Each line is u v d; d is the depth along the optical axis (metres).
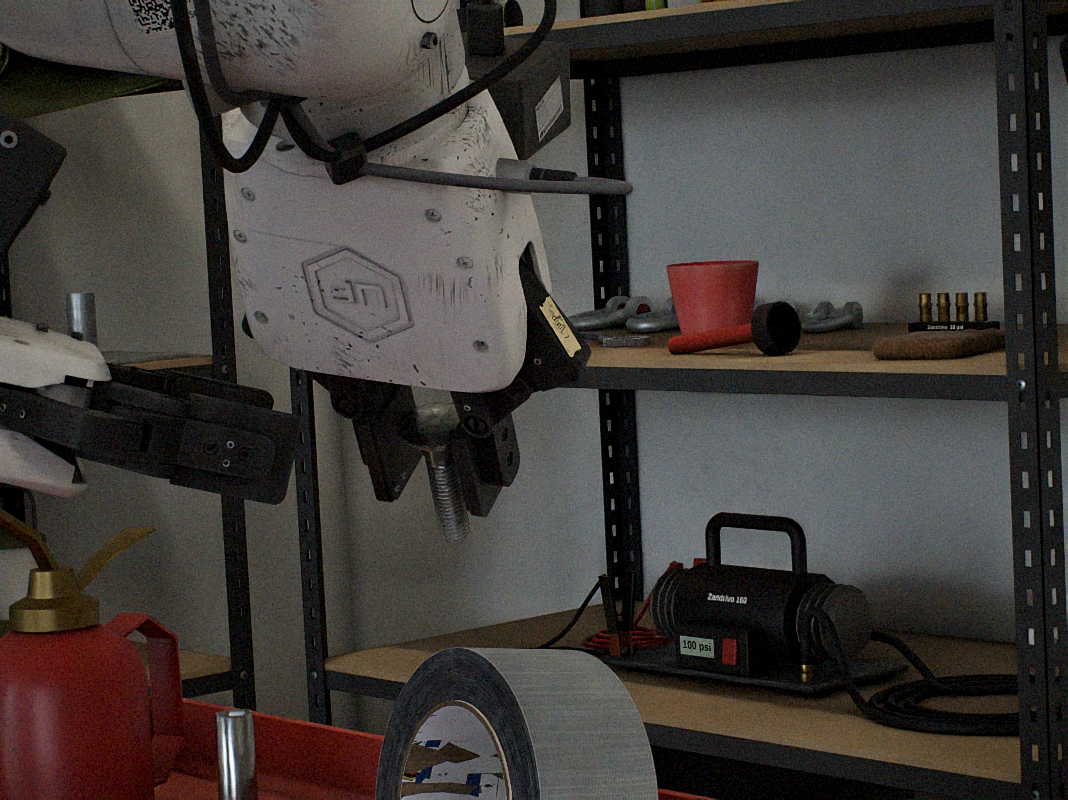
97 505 3.941
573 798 0.886
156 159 3.996
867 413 3.419
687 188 3.624
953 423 3.315
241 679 3.409
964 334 2.694
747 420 3.579
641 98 3.675
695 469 3.661
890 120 3.346
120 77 3.174
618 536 3.769
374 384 0.942
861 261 3.403
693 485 3.667
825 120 3.427
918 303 3.339
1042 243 3.188
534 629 3.552
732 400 3.597
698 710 2.946
